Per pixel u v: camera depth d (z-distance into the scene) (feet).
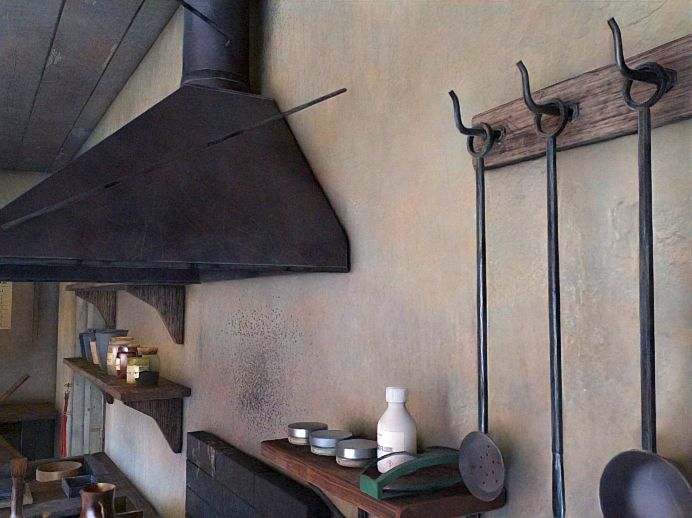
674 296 1.841
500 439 2.421
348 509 3.363
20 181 14.844
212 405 5.306
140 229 2.878
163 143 3.458
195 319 5.798
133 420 7.827
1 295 14.508
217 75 4.218
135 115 8.359
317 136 3.825
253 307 4.606
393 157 3.113
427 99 2.892
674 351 1.836
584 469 2.088
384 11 3.231
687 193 1.819
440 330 2.753
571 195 2.172
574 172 2.164
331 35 3.715
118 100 9.429
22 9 6.698
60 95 9.466
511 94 2.435
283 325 4.149
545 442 2.232
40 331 14.867
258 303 4.527
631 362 1.953
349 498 2.389
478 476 2.276
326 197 3.698
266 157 3.752
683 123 1.837
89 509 5.142
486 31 2.569
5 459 14.365
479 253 2.276
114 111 9.681
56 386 14.878
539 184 2.297
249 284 4.689
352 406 3.364
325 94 3.754
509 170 2.429
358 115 3.417
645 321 1.689
